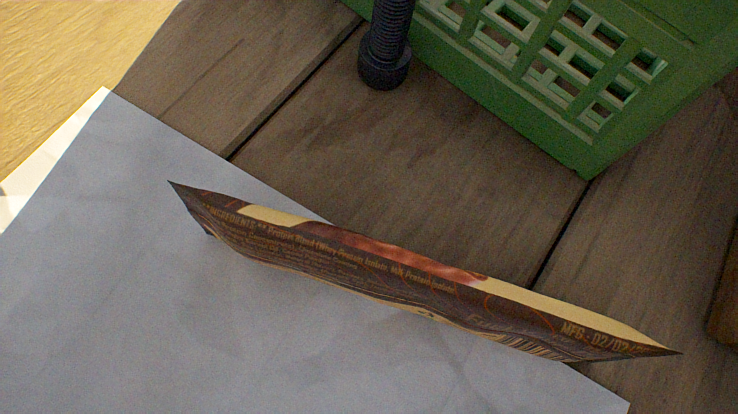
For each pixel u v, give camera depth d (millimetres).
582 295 229
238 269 210
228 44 255
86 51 242
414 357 206
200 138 233
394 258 161
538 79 264
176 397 189
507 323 168
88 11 251
